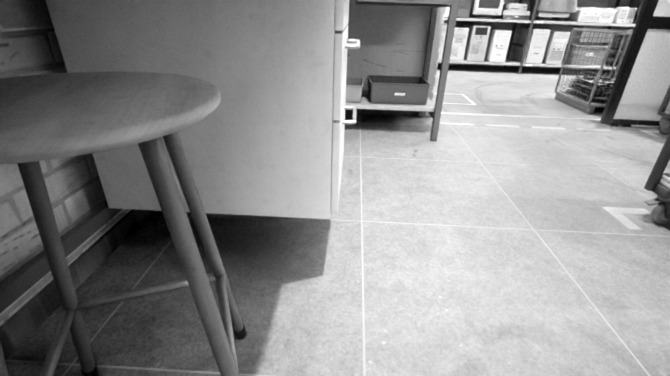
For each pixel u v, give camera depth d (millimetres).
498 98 3100
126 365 724
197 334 798
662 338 828
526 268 1041
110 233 1030
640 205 1413
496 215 1308
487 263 1056
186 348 764
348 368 734
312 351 768
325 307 881
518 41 4602
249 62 745
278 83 762
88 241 963
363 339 800
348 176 1570
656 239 1199
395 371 731
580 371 745
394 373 727
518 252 1109
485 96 3157
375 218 1262
